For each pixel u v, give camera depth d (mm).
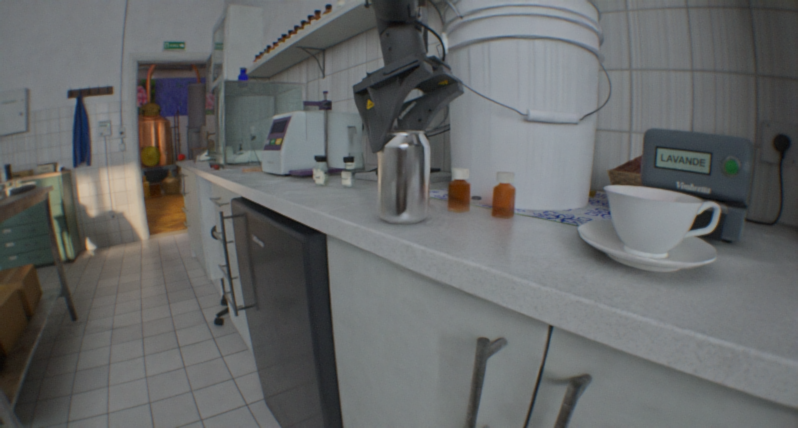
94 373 1156
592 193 635
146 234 3341
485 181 537
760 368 115
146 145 6575
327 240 574
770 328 134
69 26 2264
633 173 525
